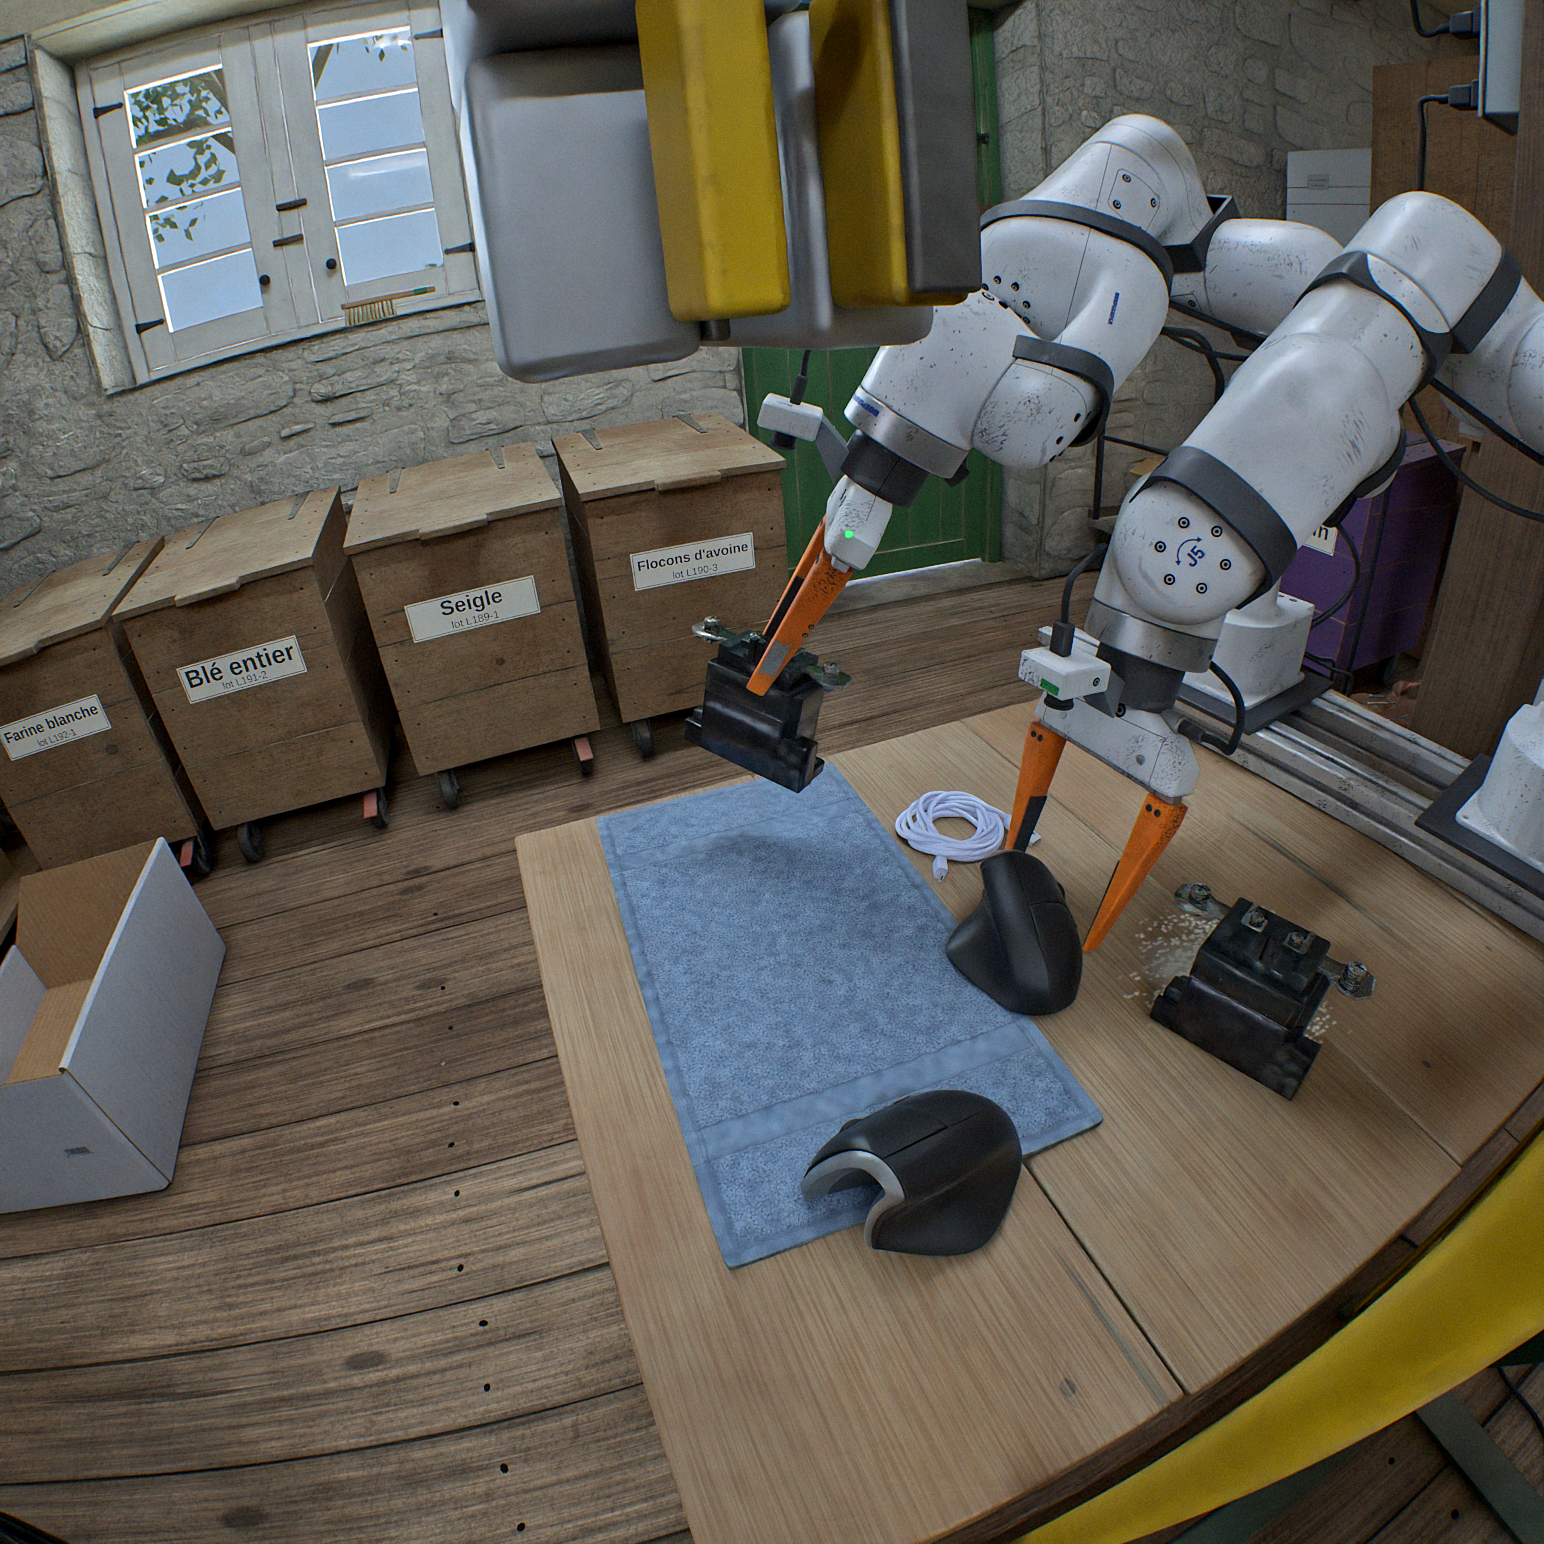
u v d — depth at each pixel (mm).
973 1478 252
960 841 600
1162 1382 271
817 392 2555
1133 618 398
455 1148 1077
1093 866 578
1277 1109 379
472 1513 641
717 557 1751
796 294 203
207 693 1489
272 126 1573
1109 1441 254
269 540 1539
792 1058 454
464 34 157
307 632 1512
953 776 699
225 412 1724
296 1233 945
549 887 616
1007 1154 363
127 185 1496
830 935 540
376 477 1835
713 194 143
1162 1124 387
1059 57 1892
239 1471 649
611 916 582
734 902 578
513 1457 701
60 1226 909
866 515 447
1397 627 1823
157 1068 1076
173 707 1475
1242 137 2190
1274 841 575
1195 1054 422
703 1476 264
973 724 774
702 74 129
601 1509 651
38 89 1125
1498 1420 531
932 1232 339
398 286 1932
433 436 1964
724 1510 251
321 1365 781
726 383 2158
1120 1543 165
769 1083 440
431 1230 960
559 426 2068
